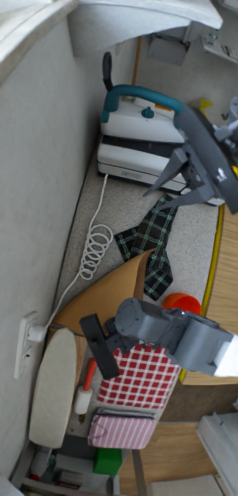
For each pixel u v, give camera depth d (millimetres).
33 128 224
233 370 210
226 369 214
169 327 255
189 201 265
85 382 535
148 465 1302
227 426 1144
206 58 827
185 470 1272
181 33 669
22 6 100
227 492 759
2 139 171
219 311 581
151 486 1175
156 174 503
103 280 556
